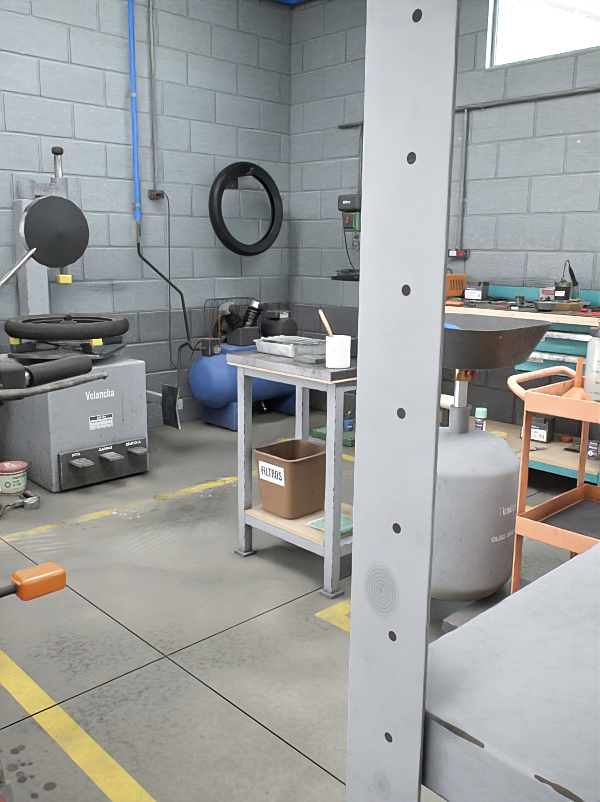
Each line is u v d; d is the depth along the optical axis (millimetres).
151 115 4503
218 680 2053
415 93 220
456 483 2094
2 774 868
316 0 4940
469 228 4325
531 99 3920
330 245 5147
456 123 4295
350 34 4770
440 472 2107
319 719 1889
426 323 228
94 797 1616
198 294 4948
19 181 3884
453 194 4373
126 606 2467
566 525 1976
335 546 2517
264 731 1840
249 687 2022
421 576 243
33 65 3967
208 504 3443
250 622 2370
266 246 5020
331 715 1905
